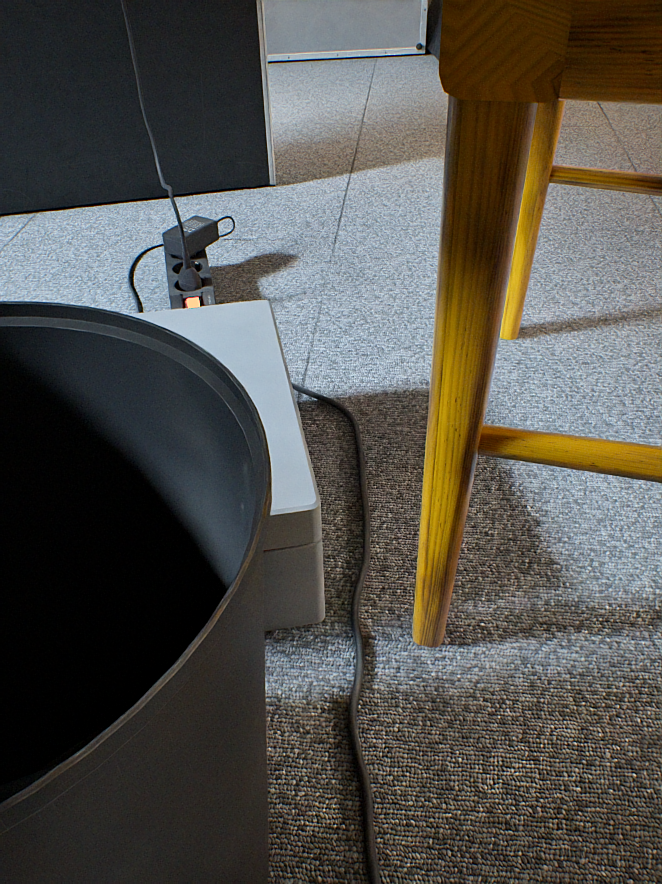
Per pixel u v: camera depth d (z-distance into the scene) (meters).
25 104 1.151
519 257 0.855
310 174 1.362
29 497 0.429
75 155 1.212
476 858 0.470
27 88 1.138
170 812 0.249
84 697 0.534
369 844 0.471
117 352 0.362
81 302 1.020
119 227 1.204
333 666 0.578
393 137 1.507
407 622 0.608
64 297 1.032
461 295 0.391
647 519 0.689
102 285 1.056
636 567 0.646
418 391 0.848
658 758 0.517
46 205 1.249
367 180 1.334
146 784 0.226
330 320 0.970
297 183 1.331
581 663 0.575
